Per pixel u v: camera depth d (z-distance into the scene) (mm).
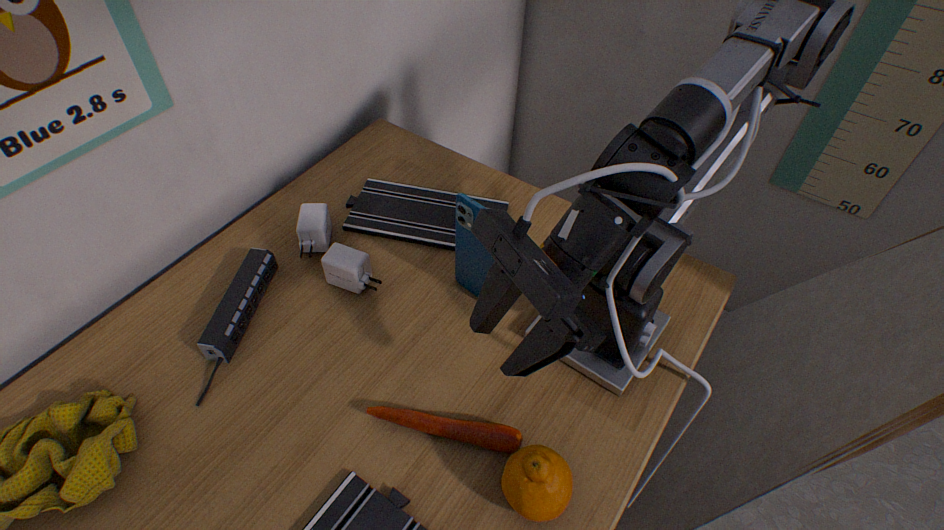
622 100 1325
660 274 569
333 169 914
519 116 1536
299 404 641
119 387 653
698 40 1141
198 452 604
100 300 730
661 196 459
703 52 1150
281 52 791
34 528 553
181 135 719
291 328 709
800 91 1091
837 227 1217
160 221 751
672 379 667
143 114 664
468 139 1382
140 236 736
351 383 659
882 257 959
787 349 1025
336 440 614
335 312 726
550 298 445
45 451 566
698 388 1267
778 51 505
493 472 592
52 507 537
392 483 584
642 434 621
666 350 693
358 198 857
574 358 666
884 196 1119
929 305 760
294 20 785
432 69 1118
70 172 626
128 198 698
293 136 884
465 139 1369
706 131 479
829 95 1063
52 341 700
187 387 654
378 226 818
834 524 752
